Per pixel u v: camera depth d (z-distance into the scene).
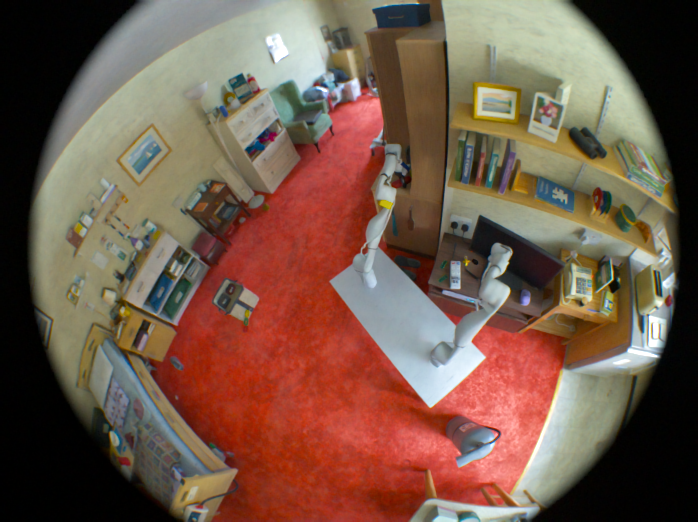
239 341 2.147
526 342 1.565
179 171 2.349
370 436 1.483
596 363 0.937
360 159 3.201
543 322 1.442
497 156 0.835
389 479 1.244
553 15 0.331
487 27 0.539
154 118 1.814
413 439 1.403
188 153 2.381
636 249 0.775
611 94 0.399
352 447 1.454
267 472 1.386
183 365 2.099
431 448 1.328
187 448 1.129
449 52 0.708
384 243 2.393
